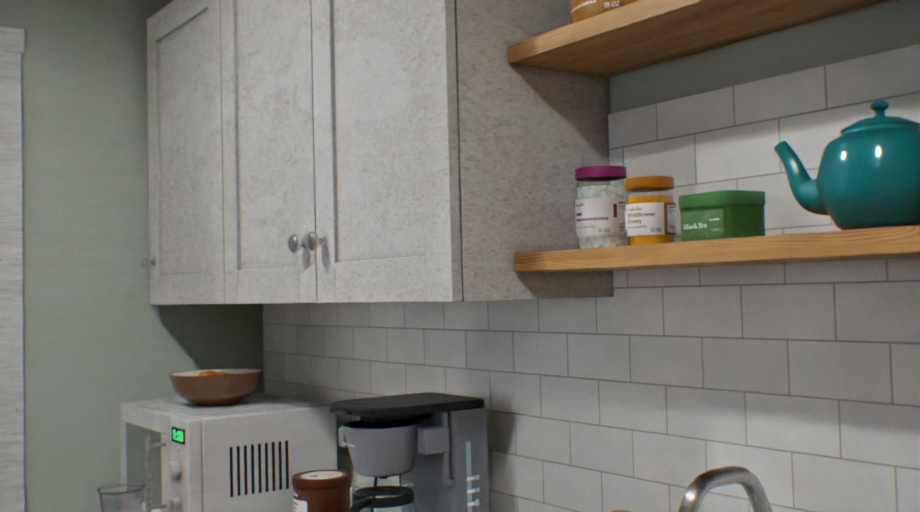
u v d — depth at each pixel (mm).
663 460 1561
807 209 1197
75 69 2546
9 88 2441
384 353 2249
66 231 2515
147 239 2629
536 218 1566
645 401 1592
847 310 1299
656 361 1573
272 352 2732
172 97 2475
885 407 1255
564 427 1751
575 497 1727
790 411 1370
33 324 2460
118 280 2582
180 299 2403
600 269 1489
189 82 2379
